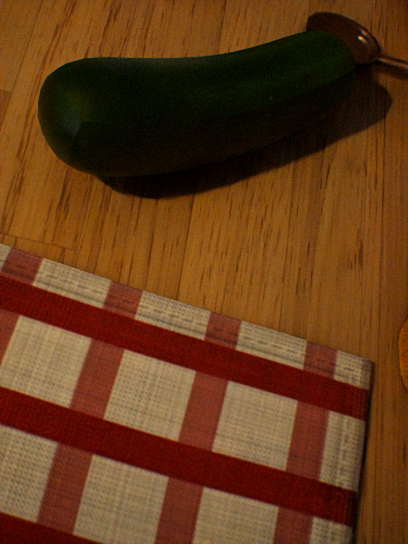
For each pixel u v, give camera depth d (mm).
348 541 282
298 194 352
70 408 283
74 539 263
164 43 375
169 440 285
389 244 351
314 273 335
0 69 347
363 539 288
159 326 304
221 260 328
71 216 321
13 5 365
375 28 412
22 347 288
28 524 262
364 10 416
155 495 276
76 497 269
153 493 276
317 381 308
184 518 274
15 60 351
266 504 282
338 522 285
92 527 266
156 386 293
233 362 304
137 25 376
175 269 321
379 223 355
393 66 385
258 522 278
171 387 294
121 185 333
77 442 278
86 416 283
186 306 310
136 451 281
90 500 270
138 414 287
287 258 335
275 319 321
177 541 270
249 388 300
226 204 341
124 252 319
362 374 314
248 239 335
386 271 344
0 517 261
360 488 296
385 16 418
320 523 283
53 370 287
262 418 296
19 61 351
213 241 331
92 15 373
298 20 402
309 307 327
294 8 405
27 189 322
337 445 298
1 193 319
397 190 366
